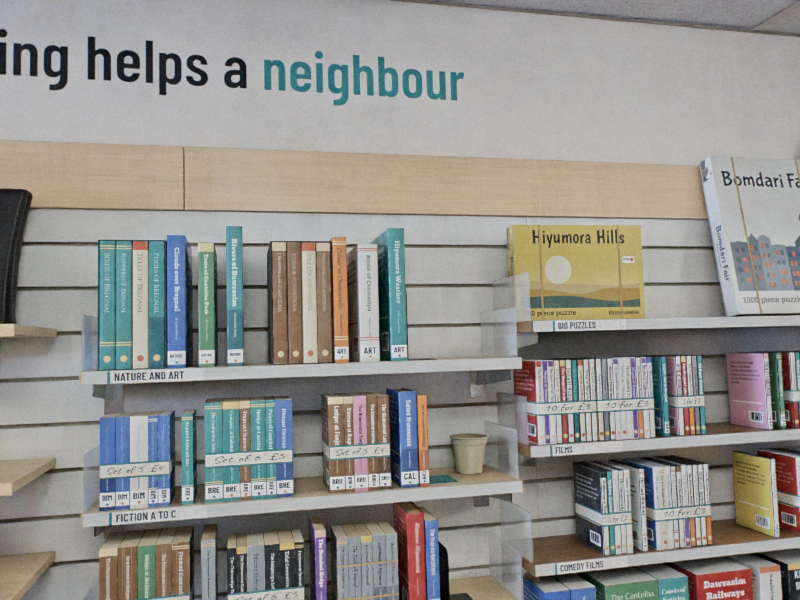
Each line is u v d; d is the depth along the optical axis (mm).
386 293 1493
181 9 1649
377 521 1648
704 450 1861
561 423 1571
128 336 1338
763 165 1892
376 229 1699
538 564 1523
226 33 1669
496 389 1740
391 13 1768
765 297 1788
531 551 1618
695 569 1660
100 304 1331
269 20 1695
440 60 1789
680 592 1608
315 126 1702
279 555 1391
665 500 1616
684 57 1957
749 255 1809
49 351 1513
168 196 1582
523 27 1850
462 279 1740
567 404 1577
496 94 1818
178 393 1567
